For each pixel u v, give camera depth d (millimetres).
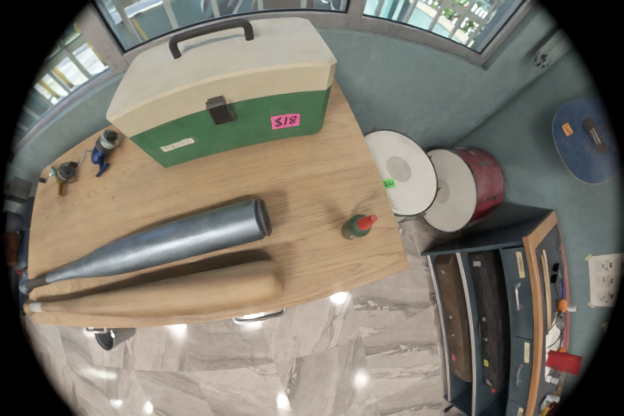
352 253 303
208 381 835
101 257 188
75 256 222
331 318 1045
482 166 796
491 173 793
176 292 200
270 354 946
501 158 818
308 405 869
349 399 904
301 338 994
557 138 369
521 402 318
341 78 491
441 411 889
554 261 438
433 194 597
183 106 190
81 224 241
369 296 1103
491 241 697
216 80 175
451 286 956
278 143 338
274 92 224
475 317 769
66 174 225
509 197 821
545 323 359
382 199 334
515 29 240
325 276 289
